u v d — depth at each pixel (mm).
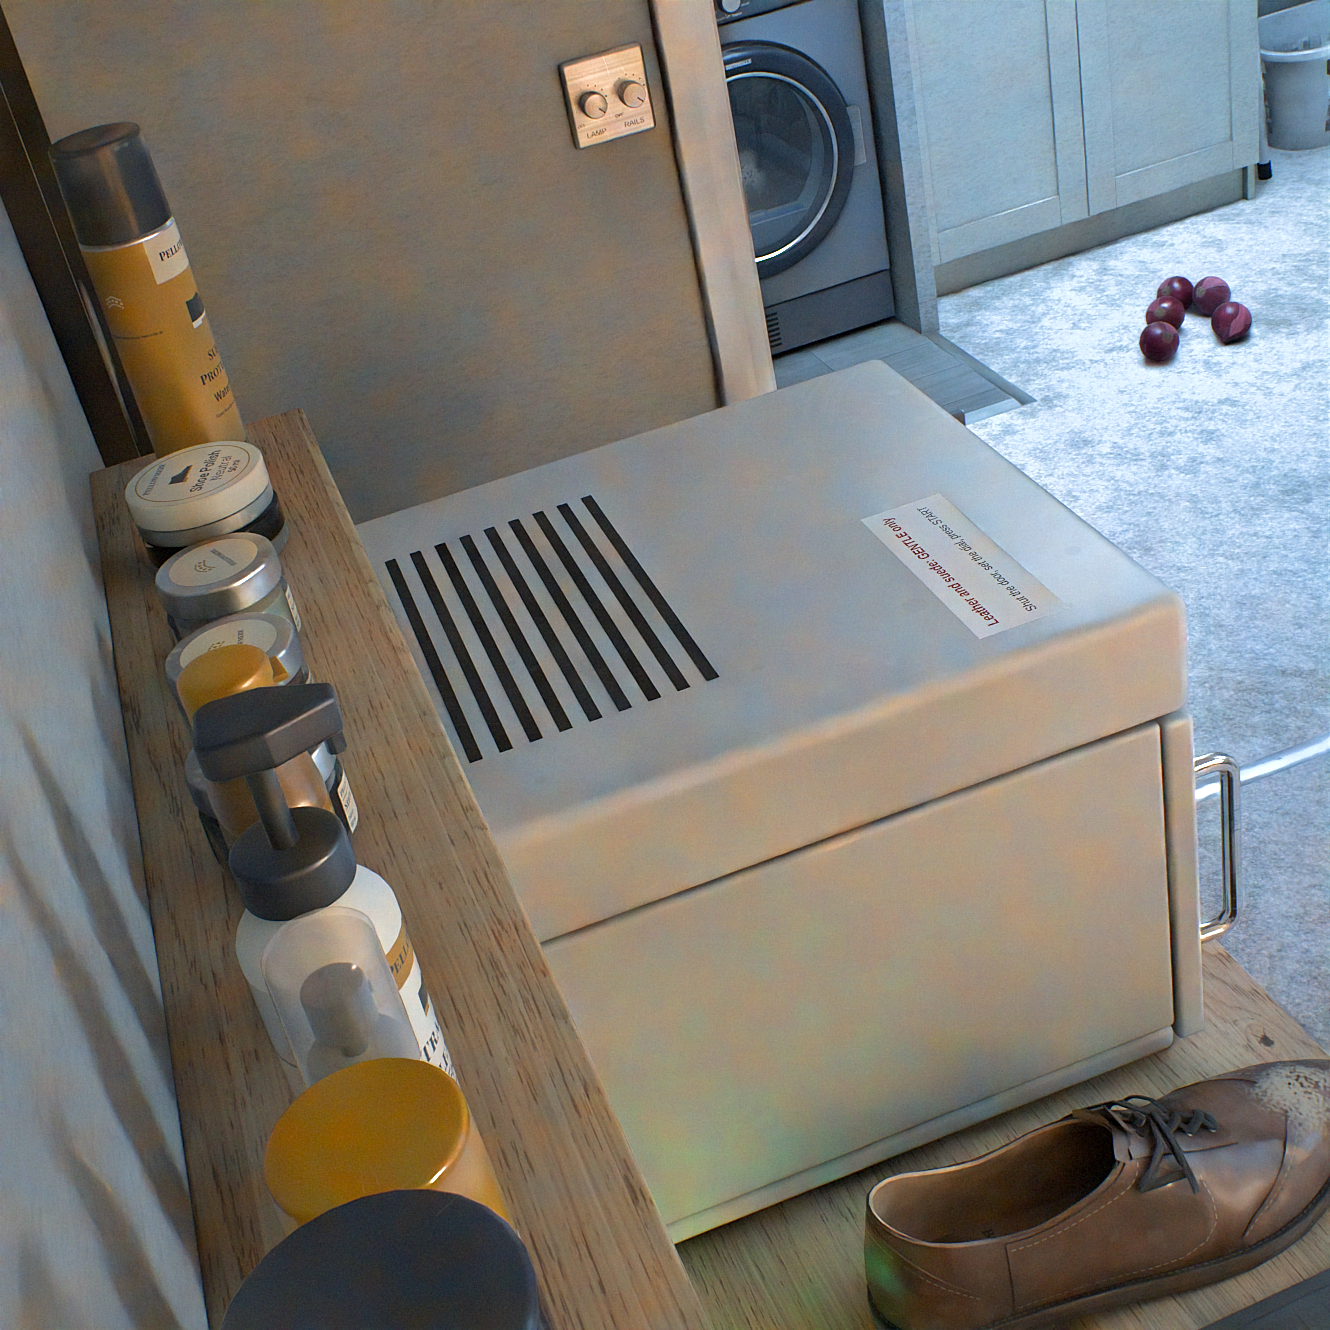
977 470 1049
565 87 1742
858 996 953
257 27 1637
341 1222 283
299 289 1758
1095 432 3431
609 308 1868
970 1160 931
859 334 4031
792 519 1043
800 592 973
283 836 495
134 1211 477
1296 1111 955
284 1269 277
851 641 922
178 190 1680
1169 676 916
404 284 1789
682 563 1025
